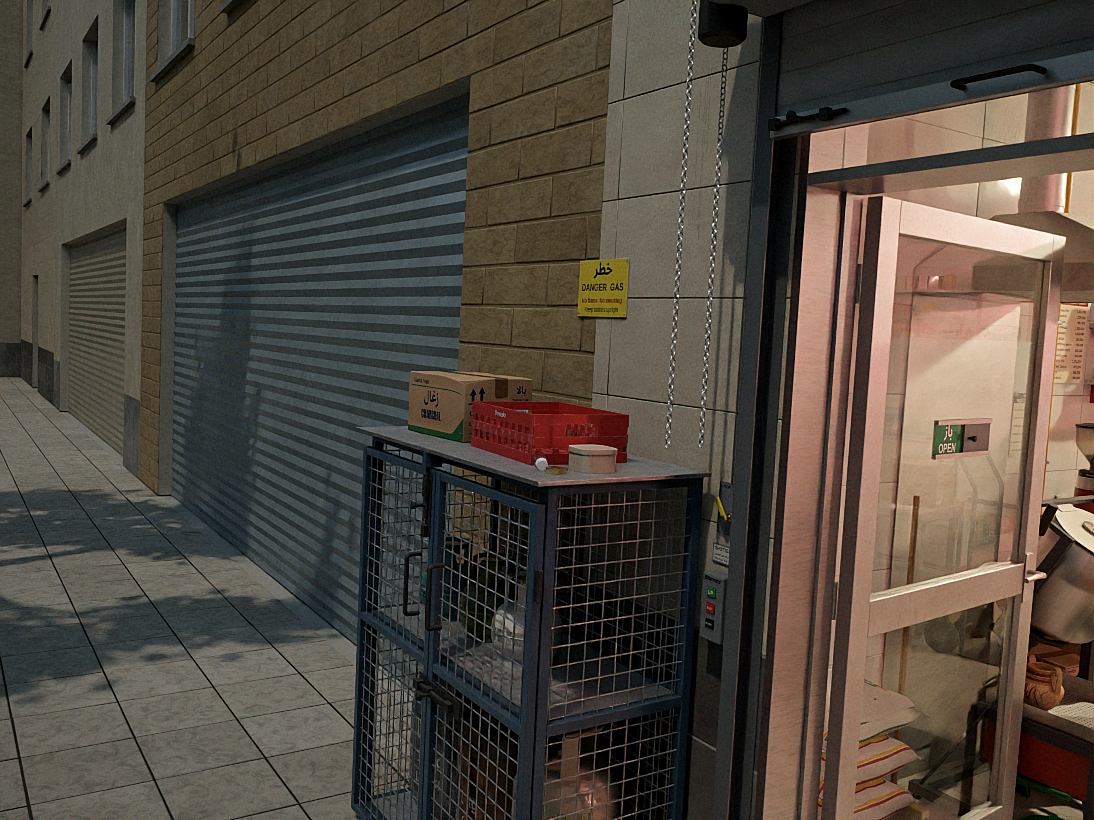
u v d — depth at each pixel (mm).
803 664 2466
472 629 2977
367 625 3269
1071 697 3618
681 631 2615
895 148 3453
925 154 3548
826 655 2512
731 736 2417
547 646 2353
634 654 2888
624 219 2927
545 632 2346
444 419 3012
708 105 2611
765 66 2317
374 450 3140
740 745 2501
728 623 2426
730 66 2539
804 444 2392
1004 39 1811
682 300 2702
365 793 3228
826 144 2335
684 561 2604
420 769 2845
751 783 2468
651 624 2820
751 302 2357
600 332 3031
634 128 2885
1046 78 1718
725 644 2435
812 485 2422
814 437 2409
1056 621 3338
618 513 2873
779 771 2455
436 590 2762
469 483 2587
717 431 2582
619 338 2948
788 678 2440
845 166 2378
